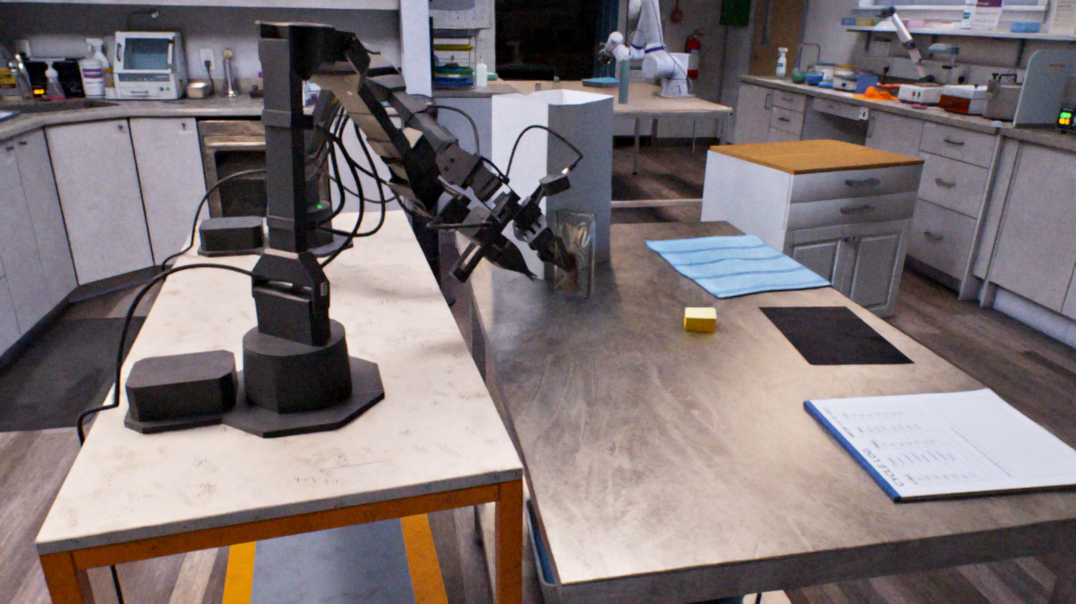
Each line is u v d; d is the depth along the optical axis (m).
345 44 0.845
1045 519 0.797
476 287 1.422
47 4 3.911
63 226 3.472
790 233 3.257
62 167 3.422
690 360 1.143
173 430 0.861
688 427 0.959
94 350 3.138
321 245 1.498
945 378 1.103
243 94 4.231
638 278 1.488
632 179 6.597
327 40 0.816
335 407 0.900
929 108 4.271
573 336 1.218
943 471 0.865
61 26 3.959
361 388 0.946
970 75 4.536
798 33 6.478
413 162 1.047
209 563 1.982
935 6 4.809
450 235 4.869
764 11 7.037
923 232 4.139
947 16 4.742
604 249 1.577
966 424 0.966
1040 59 3.468
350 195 3.959
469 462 0.813
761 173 3.342
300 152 0.848
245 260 1.434
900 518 0.794
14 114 3.261
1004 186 3.650
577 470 0.864
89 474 0.779
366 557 1.555
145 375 0.872
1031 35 3.861
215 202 3.832
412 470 0.797
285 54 0.808
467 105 4.660
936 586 1.957
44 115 3.321
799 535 0.764
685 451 0.906
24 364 3.005
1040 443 0.926
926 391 1.064
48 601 1.846
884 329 1.271
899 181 3.410
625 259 1.600
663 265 1.567
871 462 0.879
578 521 0.778
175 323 1.147
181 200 3.804
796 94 5.426
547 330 1.238
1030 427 0.962
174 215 3.824
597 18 8.394
